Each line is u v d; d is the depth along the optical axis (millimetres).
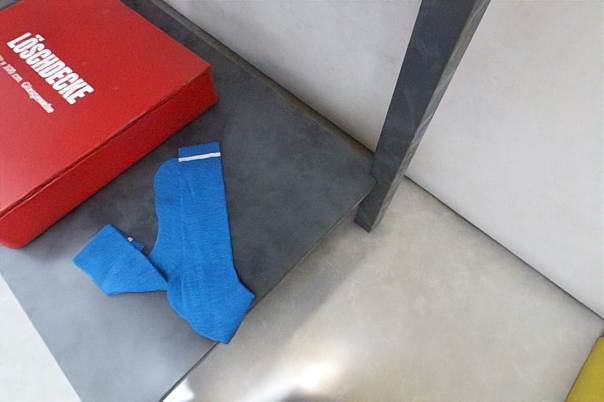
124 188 471
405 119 352
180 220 446
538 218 505
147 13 649
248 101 544
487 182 530
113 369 368
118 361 371
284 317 558
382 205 519
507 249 611
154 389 359
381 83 550
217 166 485
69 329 387
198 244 428
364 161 490
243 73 573
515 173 480
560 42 335
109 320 391
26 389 512
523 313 560
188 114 508
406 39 460
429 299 571
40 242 435
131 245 428
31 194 394
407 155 405
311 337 544
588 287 526
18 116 441
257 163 489
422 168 622
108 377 364
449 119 500
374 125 638
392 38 476
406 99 332
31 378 519
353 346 538
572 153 402
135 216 451
